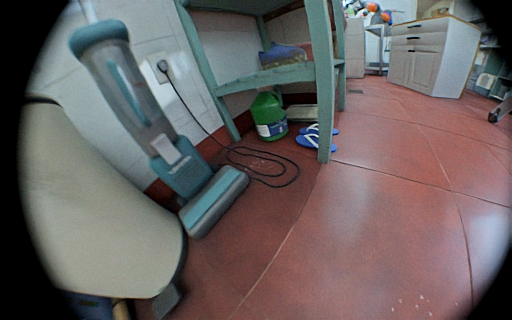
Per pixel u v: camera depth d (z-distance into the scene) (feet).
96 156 0.363
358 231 0.648
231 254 0.733
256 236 0.820
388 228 0.573
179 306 0.400
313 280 0.505
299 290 0.477
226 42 1.411
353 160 1.138
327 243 0.662
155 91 0.941
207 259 0.714
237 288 0.533
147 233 0.514
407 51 2.109
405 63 2.424
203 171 1.050
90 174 0.279
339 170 1.100
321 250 0.638
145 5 0.410
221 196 1.006
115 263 0.243
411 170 0.800
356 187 0.909
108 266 0.203
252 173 1.370
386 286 0.324
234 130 1.934
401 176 0.807
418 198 0.602
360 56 3.871
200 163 1.022
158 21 0.613
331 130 0.947
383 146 1.148
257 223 0.905
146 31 0.580
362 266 0.473
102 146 0.597
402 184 0.752
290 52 1.050
